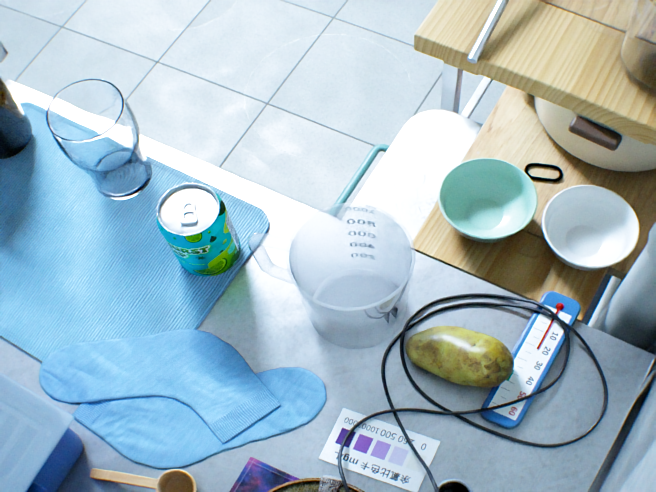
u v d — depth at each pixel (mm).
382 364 910
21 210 1011
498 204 1070
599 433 868
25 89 1089
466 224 1058
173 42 2155
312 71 2090
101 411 905
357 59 2098
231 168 1992
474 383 864
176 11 2197
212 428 891
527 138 1115
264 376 913
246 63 2112
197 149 2019
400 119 2020
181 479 870
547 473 855
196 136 2033
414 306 938
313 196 1951
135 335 938
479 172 1062
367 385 905
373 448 876
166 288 959
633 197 1073
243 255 970
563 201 1034
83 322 948
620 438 916
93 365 924
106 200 1009
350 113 2035
